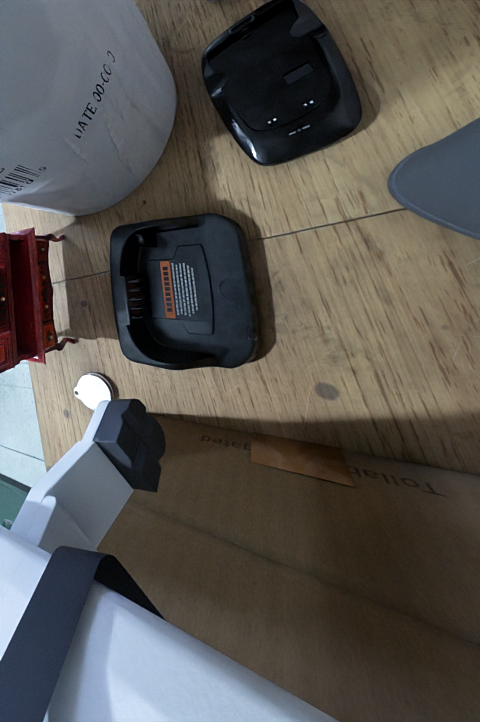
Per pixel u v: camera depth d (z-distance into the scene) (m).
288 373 0.196
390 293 0.166
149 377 0.261
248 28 0.204
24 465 1.507
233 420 0.216
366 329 0.172
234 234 0.208
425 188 0.136
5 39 0.110
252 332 0.199
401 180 0.153
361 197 0.175
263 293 0.206
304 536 0.127
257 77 0.201
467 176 0.109
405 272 0.163
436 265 0.156
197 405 0.233
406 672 0.081
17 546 0.058
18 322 0.287
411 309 0.161
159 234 0.245
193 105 0.243
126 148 0.214
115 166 0.222
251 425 0.209
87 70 0.147
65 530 0.067
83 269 0.315
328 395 0.182
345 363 0.178
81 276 0.317
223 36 0.212
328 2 0.188
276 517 0.138
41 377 0.353
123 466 0.077
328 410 0.182
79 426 0.312
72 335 0.322
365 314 0.173
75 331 0.320
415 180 0.141
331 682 0.080
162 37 0.263
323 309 0.185
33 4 0.111
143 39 0.186
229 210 0.222
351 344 0.176
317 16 0.191
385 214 0.169
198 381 0.233
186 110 0.246
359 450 0.173
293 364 0.194
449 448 0.151
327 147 0.186
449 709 0.073
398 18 0.168
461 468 0.148
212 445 0.199
